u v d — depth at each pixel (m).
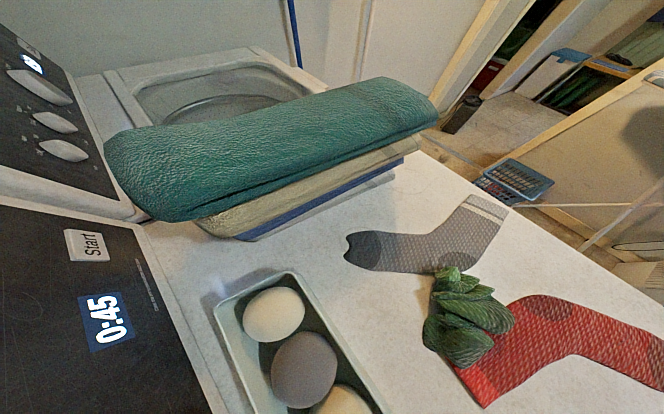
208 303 0.217
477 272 0.247
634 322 0.224
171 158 0.110
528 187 1.296
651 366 0.199
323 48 0.719
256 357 0.169
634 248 1.118
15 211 0.144
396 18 0.762
